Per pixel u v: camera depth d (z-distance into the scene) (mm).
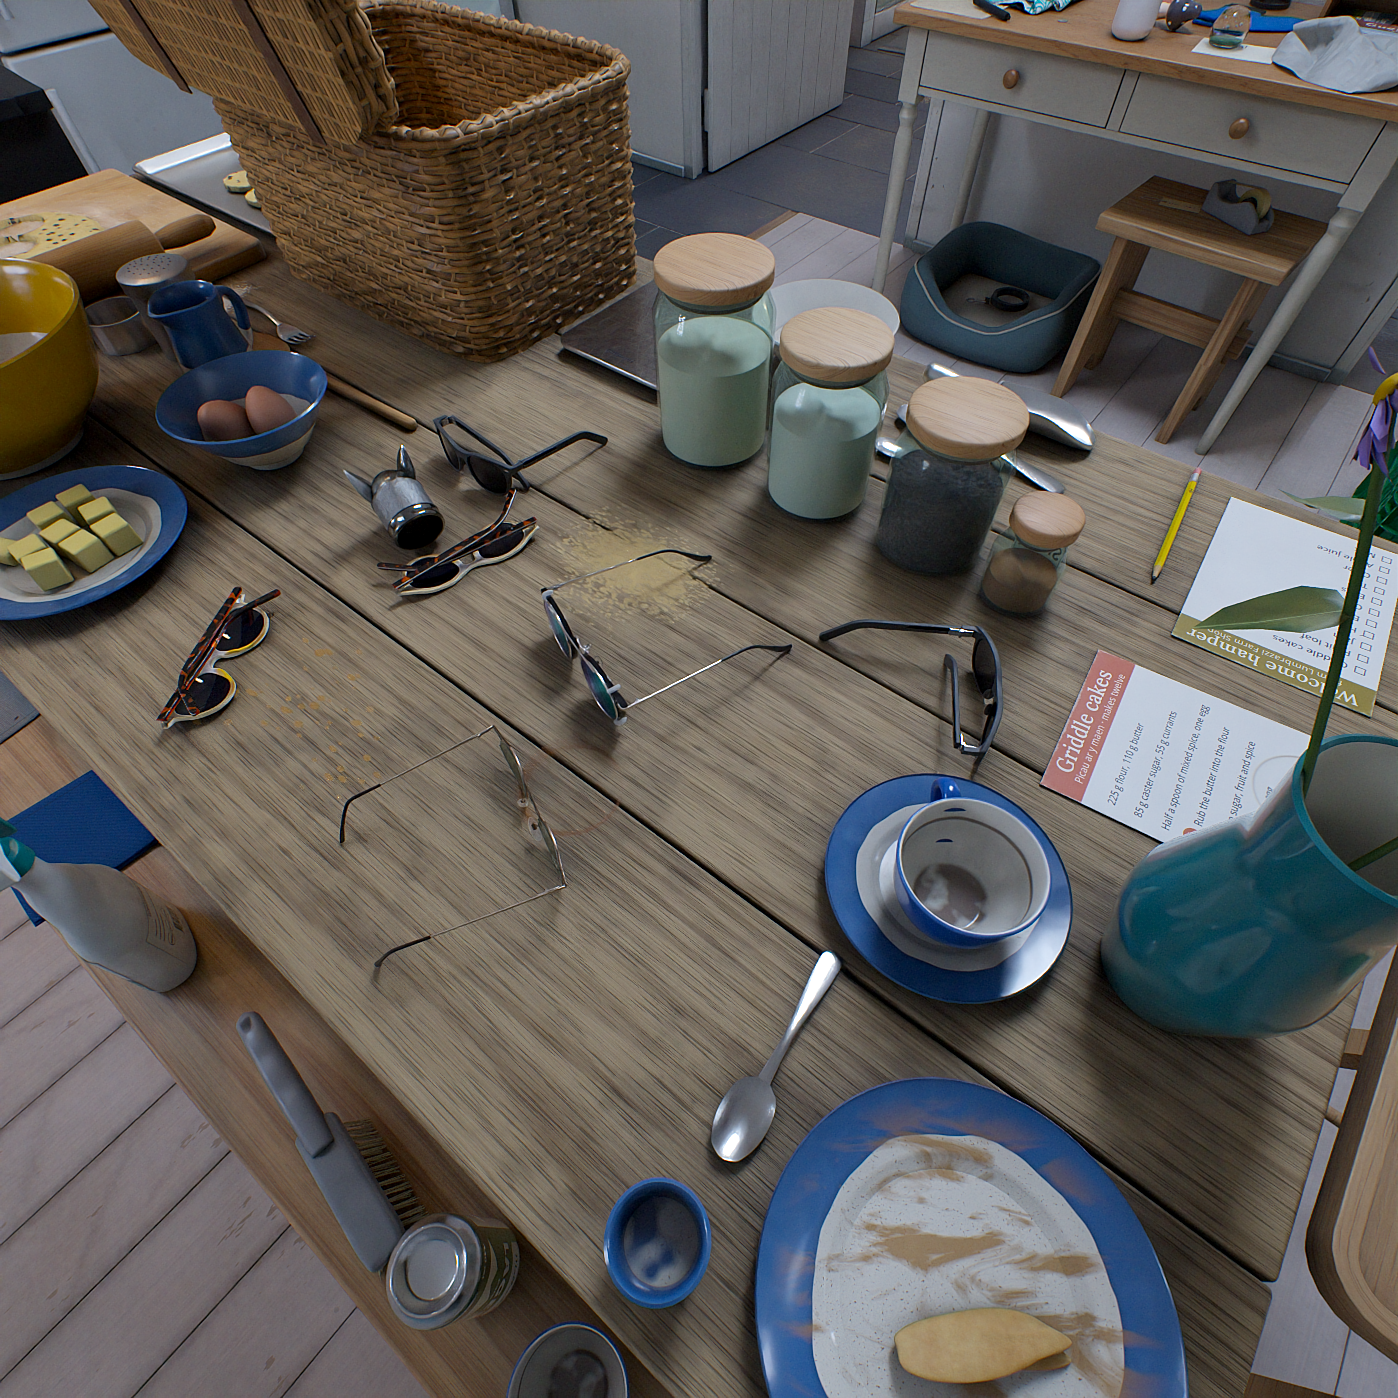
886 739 569
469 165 718
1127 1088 432
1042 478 735
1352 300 1996
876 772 553
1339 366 2101
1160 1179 406
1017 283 2332
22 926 1264
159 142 2265
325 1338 954
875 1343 363
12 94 1218
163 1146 1077
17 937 1253
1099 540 692
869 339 602
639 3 2659
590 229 874
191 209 1060
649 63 2778
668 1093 433
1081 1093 431
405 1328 608
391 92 630
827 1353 356
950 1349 351
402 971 473
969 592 656
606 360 837
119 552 676
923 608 645
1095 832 524
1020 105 1709
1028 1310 369
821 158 3084
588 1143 419
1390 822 345
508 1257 585
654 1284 363
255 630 631
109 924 671
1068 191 2231
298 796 546
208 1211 1032
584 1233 395
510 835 527
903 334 2306
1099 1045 445
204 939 791
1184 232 1698
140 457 774
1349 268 1959
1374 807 348
